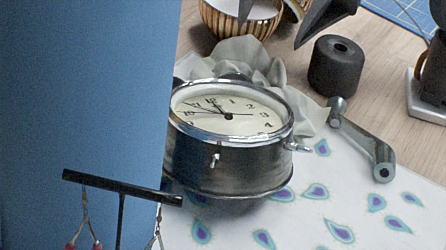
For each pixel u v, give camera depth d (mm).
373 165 602
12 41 363
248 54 698
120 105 376
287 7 822
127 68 366
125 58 362
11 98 382
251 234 519
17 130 389
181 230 509
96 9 341
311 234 533
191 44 730
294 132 616
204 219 523
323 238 532
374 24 856
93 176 350
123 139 390
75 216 406
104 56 355
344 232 542
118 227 363
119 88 369
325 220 549
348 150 631
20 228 423
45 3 340
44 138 381
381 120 684
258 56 687
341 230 543
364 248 532
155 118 405
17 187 410
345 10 628
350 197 578
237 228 522
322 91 694
